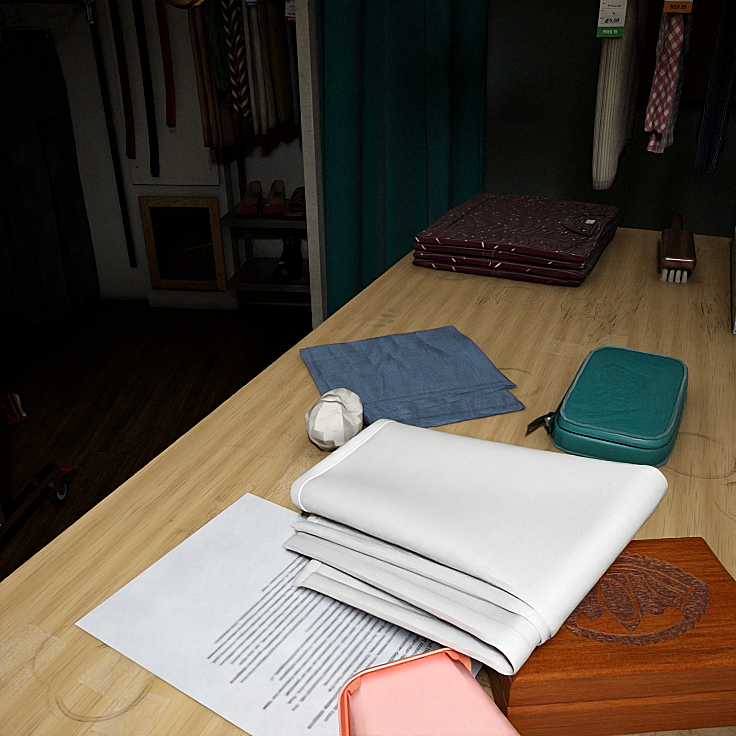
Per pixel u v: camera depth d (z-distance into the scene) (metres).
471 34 1.722
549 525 0.372
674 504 0.580
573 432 0.670
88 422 2.387
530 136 2.845
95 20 2.846
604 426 0.634
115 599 0.495
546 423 0.667
